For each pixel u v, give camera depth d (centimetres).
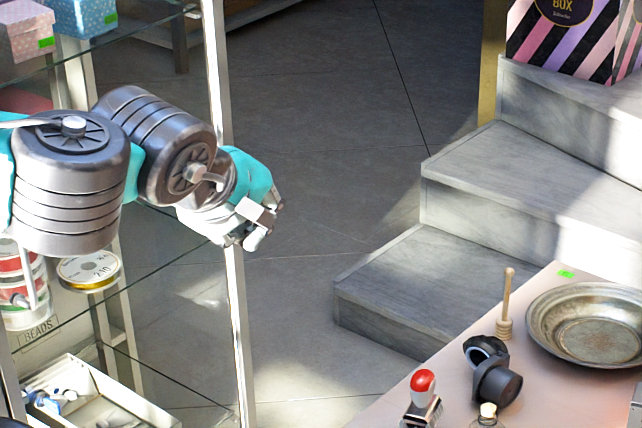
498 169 293.3
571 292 150.7
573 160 296.7
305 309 298.7
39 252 77.9
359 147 371.7
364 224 332.8
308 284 308.1
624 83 290.5
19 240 78.0
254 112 393.7
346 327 291.0
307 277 310.8
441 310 274.1
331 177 355.7
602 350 144.4
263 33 451.3
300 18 463.6
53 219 76.1
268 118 389.8
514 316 150.9
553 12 288.7
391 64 425.0
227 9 434.4
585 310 150.7
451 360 143.4
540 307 147.8
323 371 277.5
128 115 81.5
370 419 134.5
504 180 288.6
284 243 325.0
